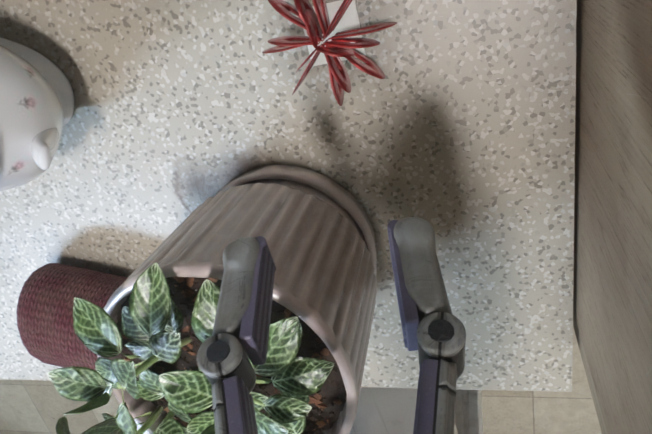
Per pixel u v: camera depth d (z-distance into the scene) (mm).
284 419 203
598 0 212
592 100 235
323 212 272
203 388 187
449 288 330
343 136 299
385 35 269
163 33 293
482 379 358
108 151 337
